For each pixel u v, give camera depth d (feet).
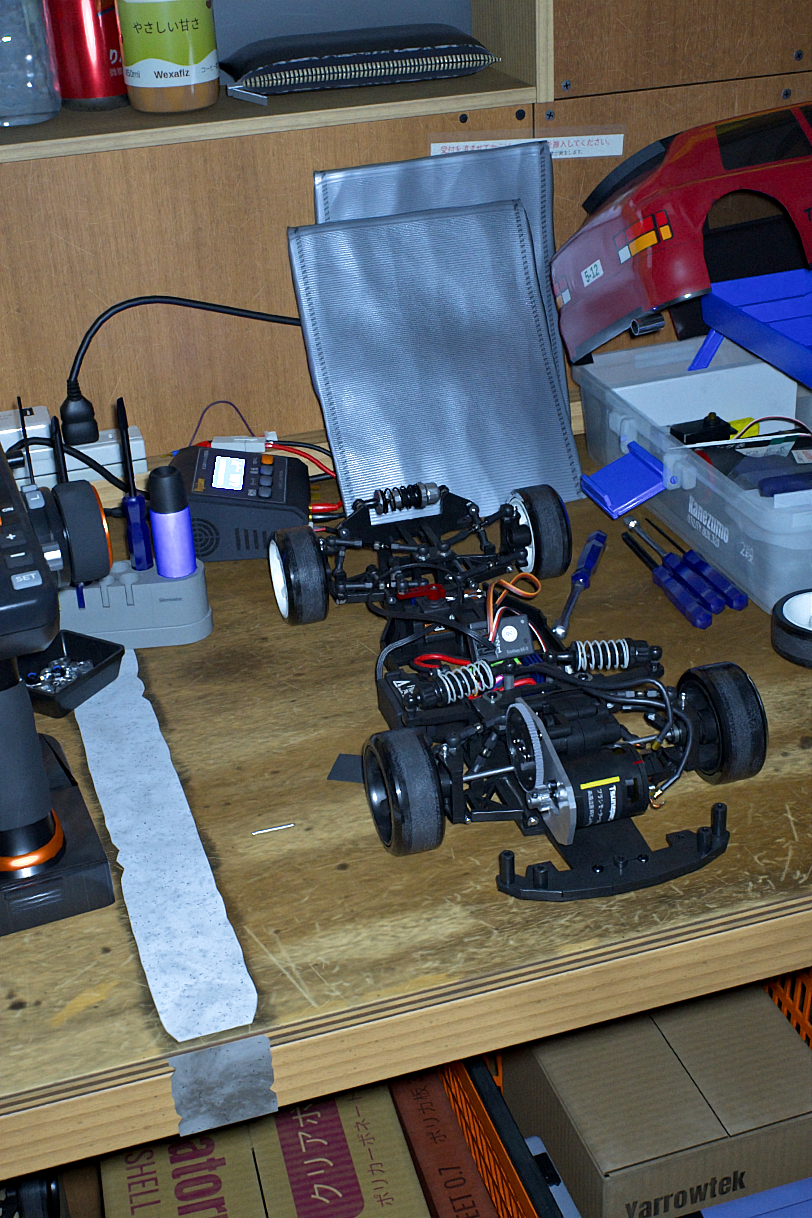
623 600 3.423
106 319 3.803
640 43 3.942
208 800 2.836
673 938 2.485
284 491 3.669
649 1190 4.059
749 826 2.688
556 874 2.532
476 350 3.903
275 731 3.027
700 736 2.754
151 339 3.900
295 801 2.820
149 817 2.796
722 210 4.210
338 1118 4.171
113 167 3.693
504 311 3.955
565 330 3.877
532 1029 2.482
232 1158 4.067
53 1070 2.262
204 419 4.033
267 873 2.640
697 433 3.830
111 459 3.884
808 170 3.532
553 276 3.891
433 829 2.572
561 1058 4.336
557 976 2.450
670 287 3.431
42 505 2.643
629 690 2.733
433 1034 2.424
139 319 3.869
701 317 4.113
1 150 3.591
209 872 2.648
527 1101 4.536
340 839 2.714
